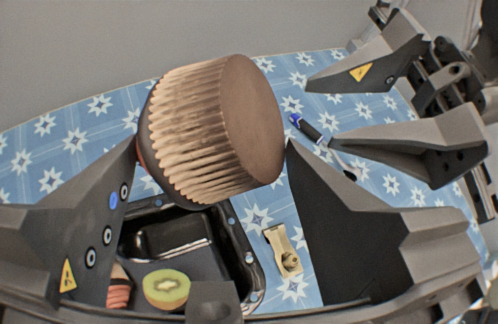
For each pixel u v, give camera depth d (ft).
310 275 1.268
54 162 1.157
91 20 0.982
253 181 0.330
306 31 1.851
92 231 0.255
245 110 0.333
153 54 1.399
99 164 0.293
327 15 1.773
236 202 1.350
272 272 1.231
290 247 1.285
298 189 0.381
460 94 0.438
